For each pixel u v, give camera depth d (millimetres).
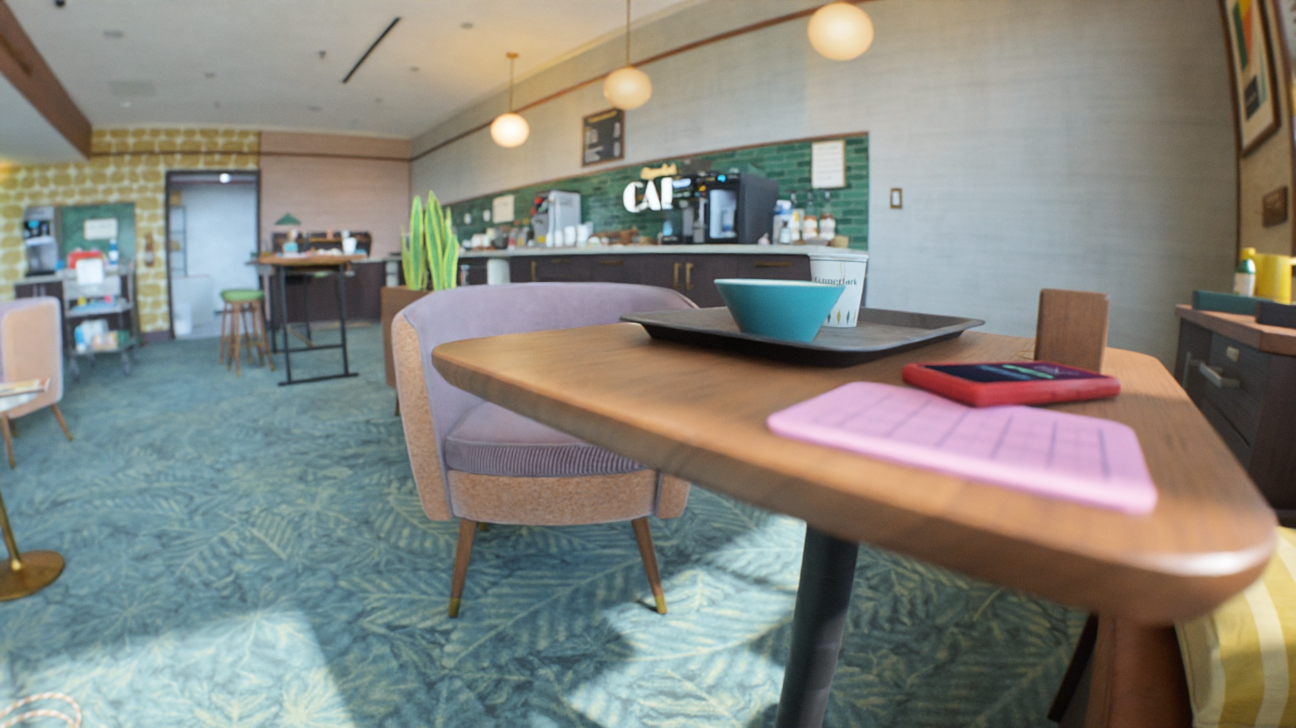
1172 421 235
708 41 3394
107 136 4481
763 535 1592
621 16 3766
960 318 632
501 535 1574
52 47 2412
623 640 1109
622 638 1116
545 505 1165
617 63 4092
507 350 481
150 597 992
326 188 6686
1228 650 248
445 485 1166
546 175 4934
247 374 3656
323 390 3269
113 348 3263
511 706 889
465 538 1163
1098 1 1699
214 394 3014
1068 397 281
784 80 3046
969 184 2353
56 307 1784
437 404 1168
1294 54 757
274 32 3359
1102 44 1740
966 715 791
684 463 255
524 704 898
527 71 4963
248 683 819
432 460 1150
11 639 660
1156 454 190
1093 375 303
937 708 825
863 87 2689
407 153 7451
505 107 5392
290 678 864
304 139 6348
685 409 295
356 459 2118
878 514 183
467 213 6171
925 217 2549
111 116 4222
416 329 1109
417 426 1136
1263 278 783
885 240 2730
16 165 3683
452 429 1228
